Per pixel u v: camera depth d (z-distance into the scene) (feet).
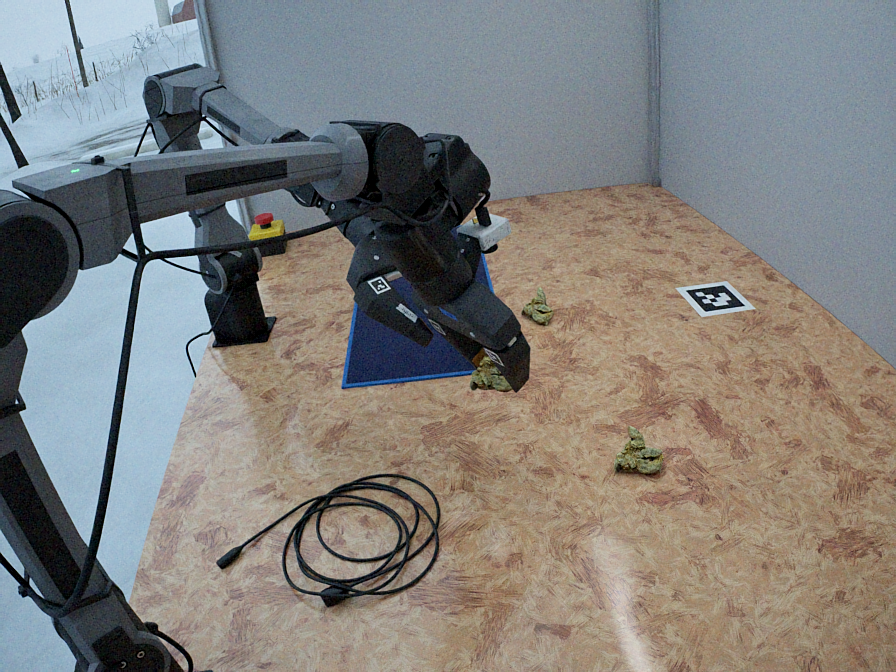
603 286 3.330
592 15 4.047
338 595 1.740
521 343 1.816
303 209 4.506
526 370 1.955
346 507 2.129
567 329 2.990
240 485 2.267
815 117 2.663
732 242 3.677
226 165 1.136
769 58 2.910
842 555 1.658
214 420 2.636
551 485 2.122
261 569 1.912
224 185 1.145
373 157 1.406
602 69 4.263
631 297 3.197
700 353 2.697
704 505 1.946
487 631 1.652
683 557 1.780
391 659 1.599
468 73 4.167
